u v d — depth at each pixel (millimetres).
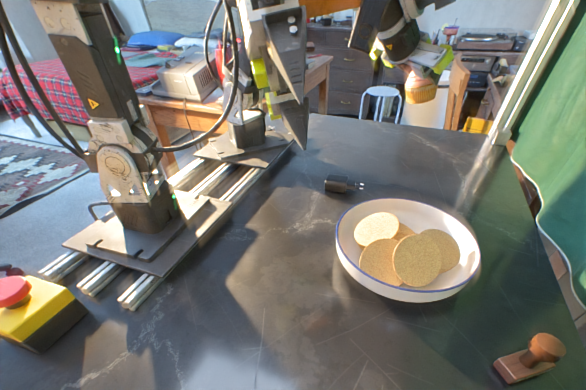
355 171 690
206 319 388
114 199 424
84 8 320
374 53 520
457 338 368
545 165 620
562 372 338
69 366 341
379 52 523
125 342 363
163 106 1268
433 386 324
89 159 382
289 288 428
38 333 343
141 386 324
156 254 437
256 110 685
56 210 1994
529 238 512
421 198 605
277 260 470
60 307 359
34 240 1765
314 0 280
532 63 698
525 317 392
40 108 2574
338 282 436
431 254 379
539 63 694
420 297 368
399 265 372
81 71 315
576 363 346
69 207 2022
